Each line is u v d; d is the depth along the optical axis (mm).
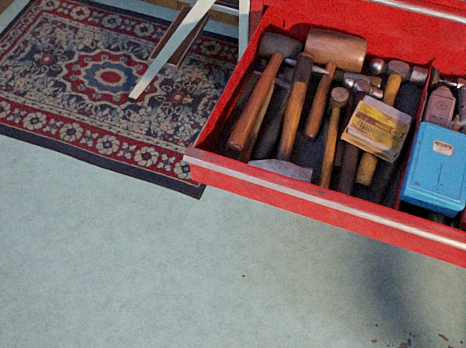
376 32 1232
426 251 1032
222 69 1934
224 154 1161
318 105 1193
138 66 1938
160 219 1592
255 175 1009
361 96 1207
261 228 1578
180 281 1483
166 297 1456
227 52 1983
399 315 1434
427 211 1085
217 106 1115
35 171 1685
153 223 1584
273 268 1507
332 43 1242
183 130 1774
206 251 1535
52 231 1566
